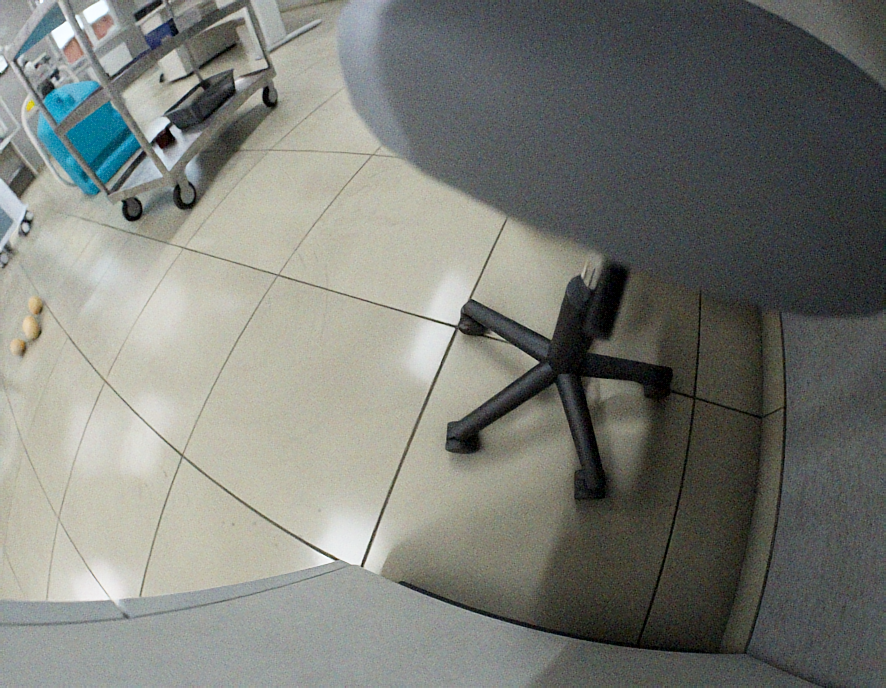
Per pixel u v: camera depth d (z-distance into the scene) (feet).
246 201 2.783
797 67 0.178
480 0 0.187
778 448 1.594
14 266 2.992
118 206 3.110
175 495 1.614
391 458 1.805
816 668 0.657
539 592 1.503
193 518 1.564
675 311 2.207
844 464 1.072
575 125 0.181
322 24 6.131
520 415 1.915
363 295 2.259
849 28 0.631
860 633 0.572
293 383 1.984
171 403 1.893
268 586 0.729
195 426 1.832
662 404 1.932
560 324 1.309
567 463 1.798
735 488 1.692
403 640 0.767
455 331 2.146
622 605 1.453
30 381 1.875
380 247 2.441
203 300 2.276
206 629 0.392
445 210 2.596
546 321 2.169
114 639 0.203
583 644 1.103
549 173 0.215
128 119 1.636
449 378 2.008
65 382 1.907
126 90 8.077
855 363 1.169
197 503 1.610
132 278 2.440
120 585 1.239
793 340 1.754
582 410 1.587
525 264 2.361
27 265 2.892
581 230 0.244
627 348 2.089
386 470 1.776
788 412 1.634
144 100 5.830
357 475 1.758
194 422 1.844
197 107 2.706
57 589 1.015
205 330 2.154
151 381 1.960
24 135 4.576
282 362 2.045
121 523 1.455
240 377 1.994
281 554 1.535
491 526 1.658
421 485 1.746
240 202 2.785
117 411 1.832
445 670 0.666
